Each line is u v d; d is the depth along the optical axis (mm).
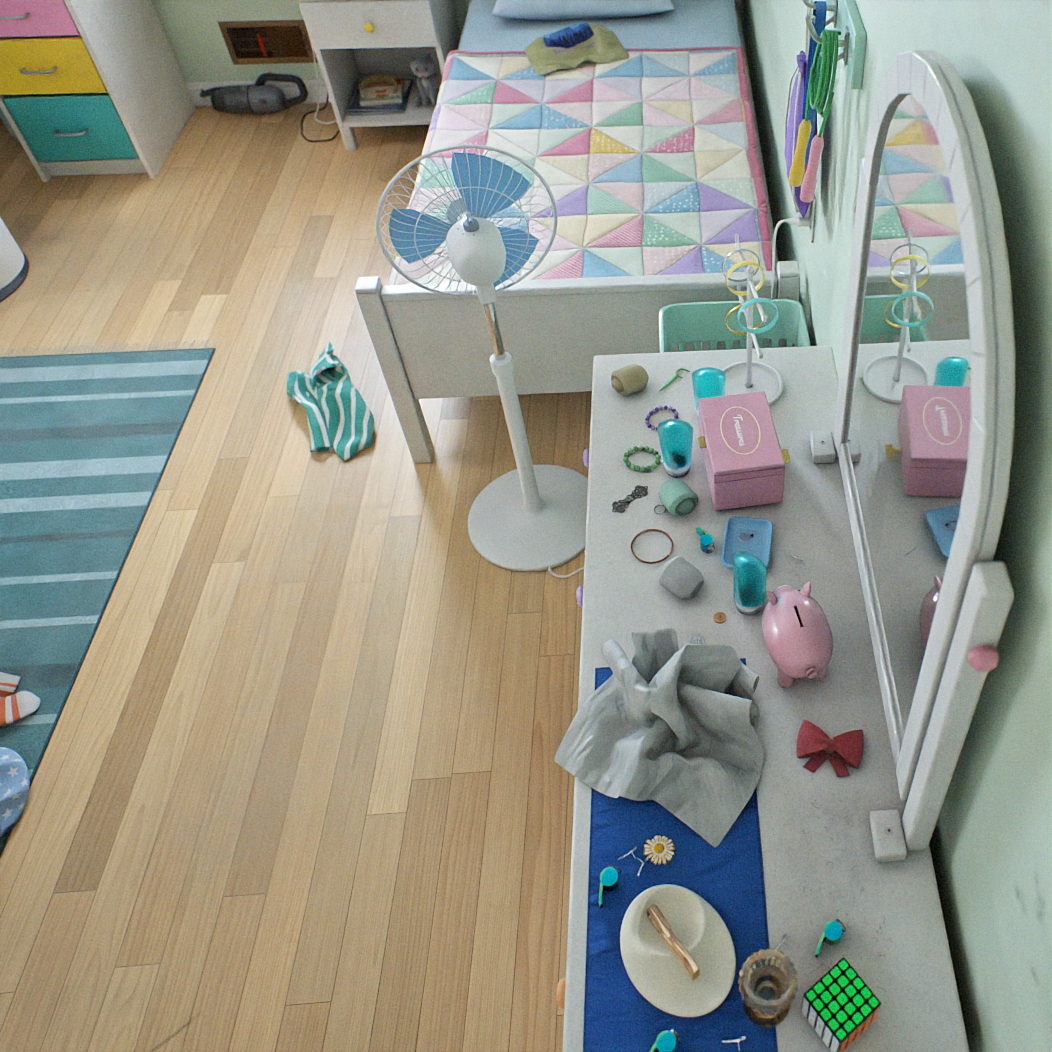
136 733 2240
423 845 2083
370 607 2472
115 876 2032
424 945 1953
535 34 3468
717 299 2476
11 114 3507
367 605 2476
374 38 3544
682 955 1164
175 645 2392
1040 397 869
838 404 1674
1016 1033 1030
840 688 1446
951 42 1090
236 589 2501
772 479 1624
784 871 1271
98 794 2145
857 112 1670
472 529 2616
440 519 2660
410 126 3996
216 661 2365
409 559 2571
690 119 3079
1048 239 832
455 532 2632
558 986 1270
